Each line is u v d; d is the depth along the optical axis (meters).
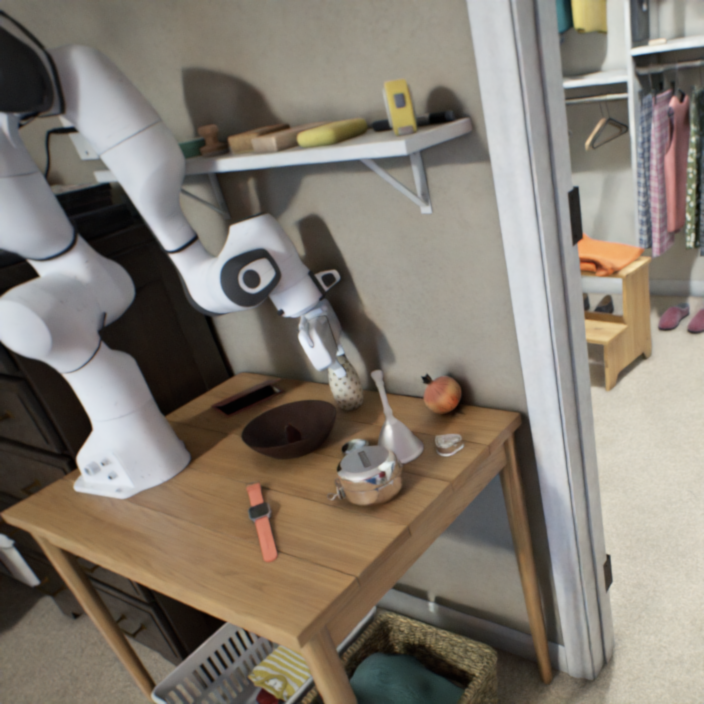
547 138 1.027
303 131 1.066
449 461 1.162
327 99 1.128
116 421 1.182
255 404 1.478
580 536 1.407
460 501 1.166
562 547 1.425
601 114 3.360
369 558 0.971
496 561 1.587
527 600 1.501
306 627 0.874
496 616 1.712
